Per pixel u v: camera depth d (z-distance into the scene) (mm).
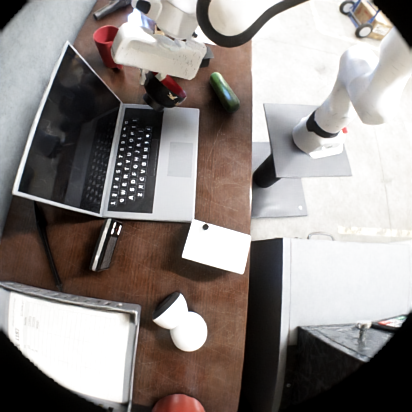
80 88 445
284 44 1792
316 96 1634
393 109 482
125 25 384
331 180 1419
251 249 824
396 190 1440
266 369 527
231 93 604
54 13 567
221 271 506
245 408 565
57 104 386
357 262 563
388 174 1475
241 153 604
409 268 566
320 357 389
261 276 685
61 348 412
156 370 429
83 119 455
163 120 600
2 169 489
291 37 1832
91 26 721
